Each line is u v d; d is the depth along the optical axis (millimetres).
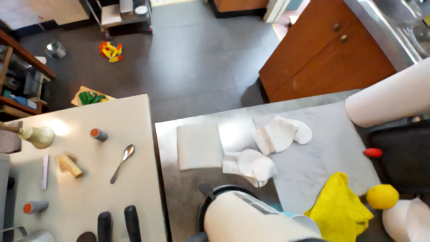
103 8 1523
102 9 1519
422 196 267
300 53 875
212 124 358
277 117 347
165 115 1354
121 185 348
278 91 1139
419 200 247
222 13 1676
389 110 278
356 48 581
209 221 240
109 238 285
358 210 286
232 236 161
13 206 336
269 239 122
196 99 1398
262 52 1559
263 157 321
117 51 1545
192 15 1741
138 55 1567
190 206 310
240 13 1709
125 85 1458
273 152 337
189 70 1497
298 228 125
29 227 322
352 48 597
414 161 255
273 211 168
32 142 351
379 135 316
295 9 1769
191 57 1547
